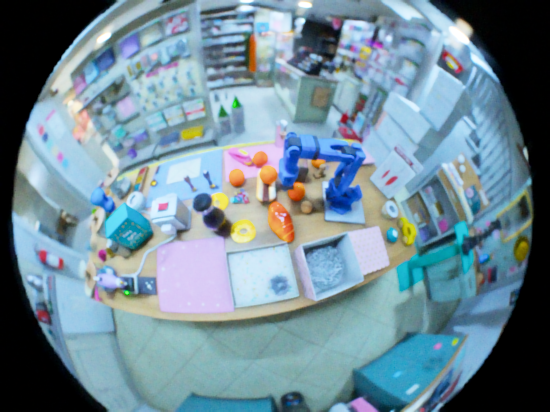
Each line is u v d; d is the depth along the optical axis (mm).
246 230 474
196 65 1006
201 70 1087
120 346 579
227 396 591
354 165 318
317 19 1827
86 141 910
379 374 492
